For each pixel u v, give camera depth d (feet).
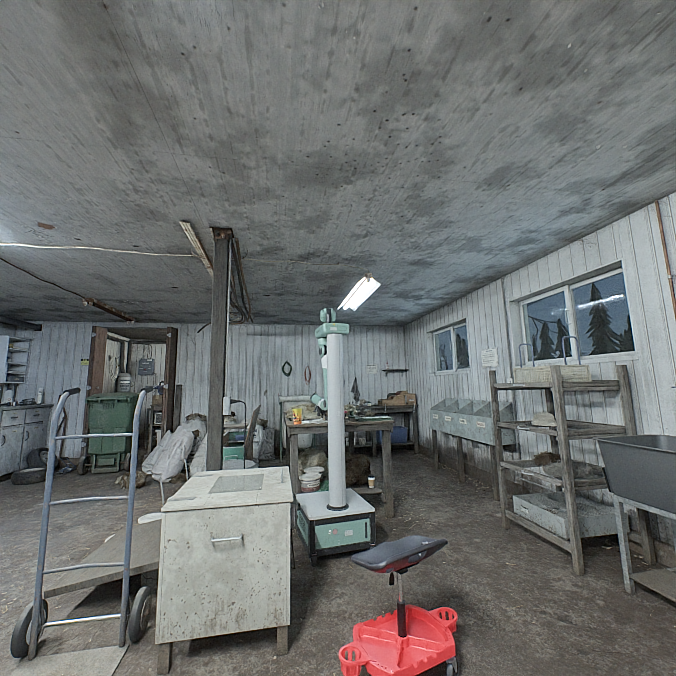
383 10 3.347
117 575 5.626
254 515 4.902
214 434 7.141
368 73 4.017
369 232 8.175
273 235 8.233
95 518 9.982
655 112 4.690
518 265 10.684
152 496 11.946
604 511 7.812
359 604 5.801
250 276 11.224
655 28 3.569
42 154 5.275
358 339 20.443
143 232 7.940
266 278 11.462
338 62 3.873
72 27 3.447
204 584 4.659
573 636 4.972
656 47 3.773
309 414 10.850
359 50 3.740
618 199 6.924
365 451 19.392
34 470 14.637
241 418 18.571
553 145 5.302
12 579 6.800
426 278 11.796
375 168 5.777
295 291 13.082
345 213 7.254
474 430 11.967
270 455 17.537
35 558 7.643
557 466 7.499
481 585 6.276
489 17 3.431
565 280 9.231
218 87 4.164
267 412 18.861
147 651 4.851
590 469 7.607
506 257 9.981
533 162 5.704
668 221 6.824
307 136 5.007
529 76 4.100
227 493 5.287
